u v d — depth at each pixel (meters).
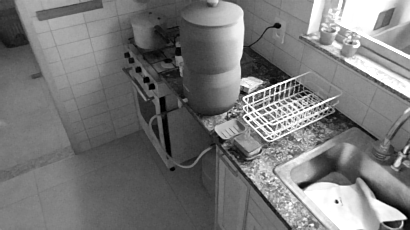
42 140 2.567
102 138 2.497
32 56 3.564
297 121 1.301
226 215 1.663
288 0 1.509
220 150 1.435
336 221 1.196
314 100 1.489
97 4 1.886
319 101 1.373
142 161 2.395
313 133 1.354
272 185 1.152
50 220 2.028
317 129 1.373
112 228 1.984
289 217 1.055
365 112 1.340
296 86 1.611
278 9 1.590
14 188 2.215
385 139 0.973
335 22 1.369
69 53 1.982
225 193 1.565
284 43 1.636
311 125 1.392
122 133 2.574
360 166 1.297
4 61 3.487
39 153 2.461
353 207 1.250
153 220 2.024
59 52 1.947
